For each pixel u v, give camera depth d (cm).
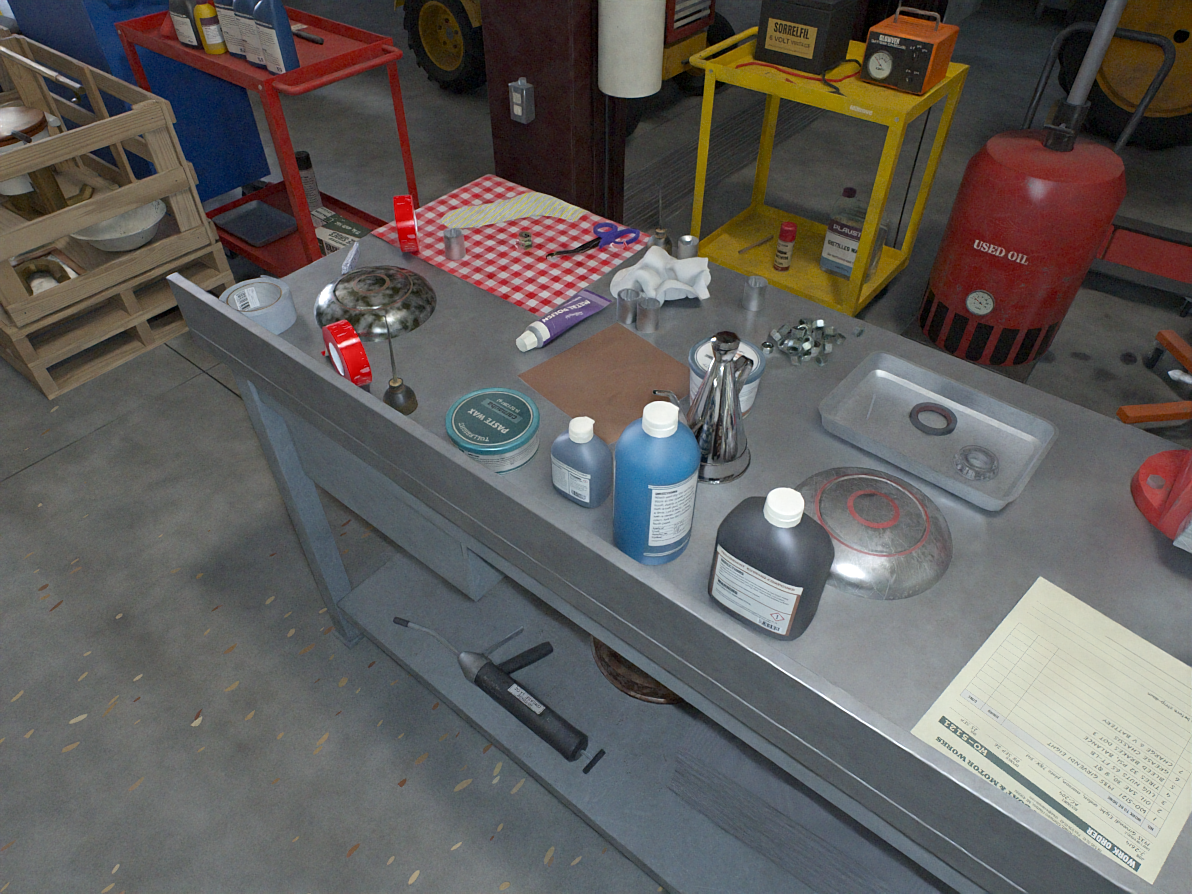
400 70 462.0
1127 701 80.8
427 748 169.0
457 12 394.4
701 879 134.6
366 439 107.0
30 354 241.0
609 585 85.8
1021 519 98.4
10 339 236.3
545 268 140.6
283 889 149.4
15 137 265.1
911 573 89.4
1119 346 268.5
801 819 126.2
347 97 432.6
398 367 120.8
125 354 265.9
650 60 239.5
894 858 122.1
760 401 114.7
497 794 161.9
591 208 288.7
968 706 80.5
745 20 525.4
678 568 93.3
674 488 84.5
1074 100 200.6
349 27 250.2
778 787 130.0
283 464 145.6
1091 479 103.2
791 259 283.9
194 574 202.2
